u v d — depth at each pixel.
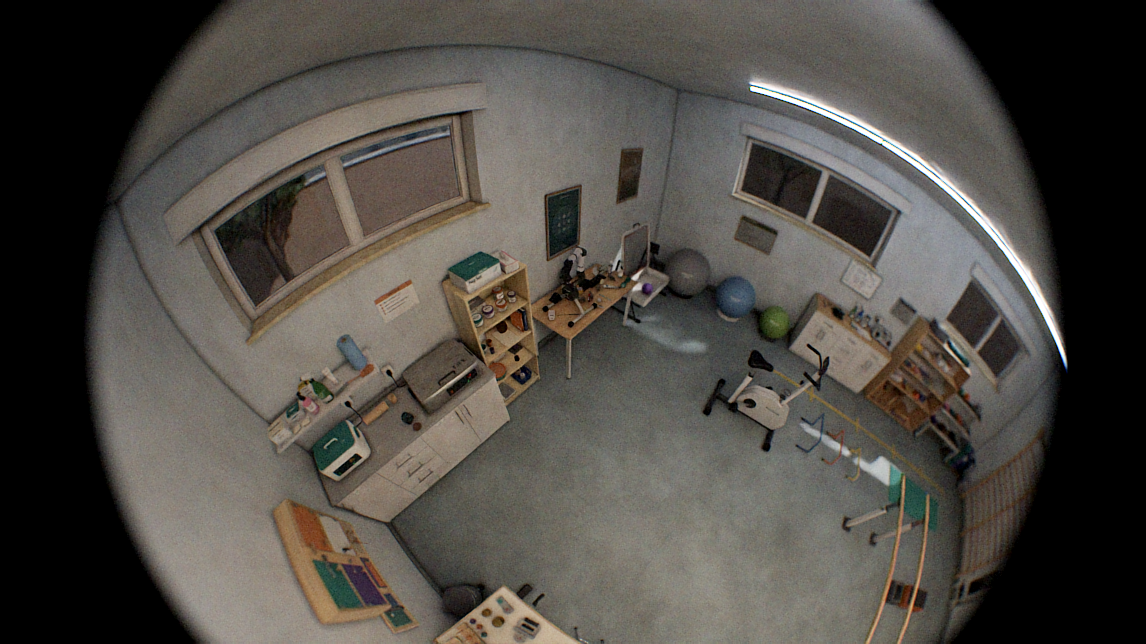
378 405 1.745
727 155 2.968
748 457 2.385
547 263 2.753
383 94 0.853
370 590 0.707
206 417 0.453
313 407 1.159
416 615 0.927
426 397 1.699
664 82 2.375
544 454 2.482
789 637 0.908
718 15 0.448
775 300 3.675
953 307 1.287
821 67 0.484
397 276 1.567
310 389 1.202
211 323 0.586
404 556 1.527
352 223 1.260
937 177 0.560
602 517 2.062
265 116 0.424
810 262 2.960
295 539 0.563
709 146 3.053
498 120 1.486
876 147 1.145
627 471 2.369
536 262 2.616
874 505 1.605
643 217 3.898
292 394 1.182
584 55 1.458
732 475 2.267
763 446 2.437
